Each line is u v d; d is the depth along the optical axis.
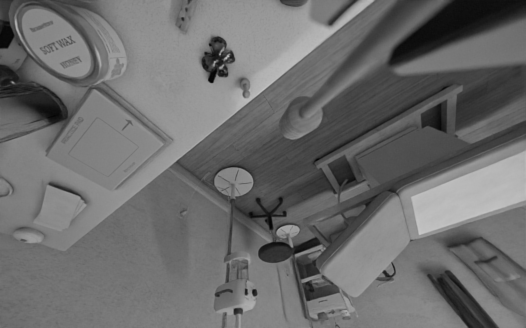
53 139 0.369
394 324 1.711
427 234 1.178
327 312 1.953
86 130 0.341
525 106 1.340
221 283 1.227
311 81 1.142
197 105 0.347
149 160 0.414
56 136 0.364
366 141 1.364
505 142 0.751
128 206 0.972
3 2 0.206
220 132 1.336
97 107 0.315
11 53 0.248
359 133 1.409
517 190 0.926
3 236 0.581
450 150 1.012
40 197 0.480
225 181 1.608
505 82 1.216
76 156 0.376
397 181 0.980
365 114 1.309
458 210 1.015
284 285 1.931
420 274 1.820
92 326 0.638
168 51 0.289
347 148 1.399
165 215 1.139
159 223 1.074
